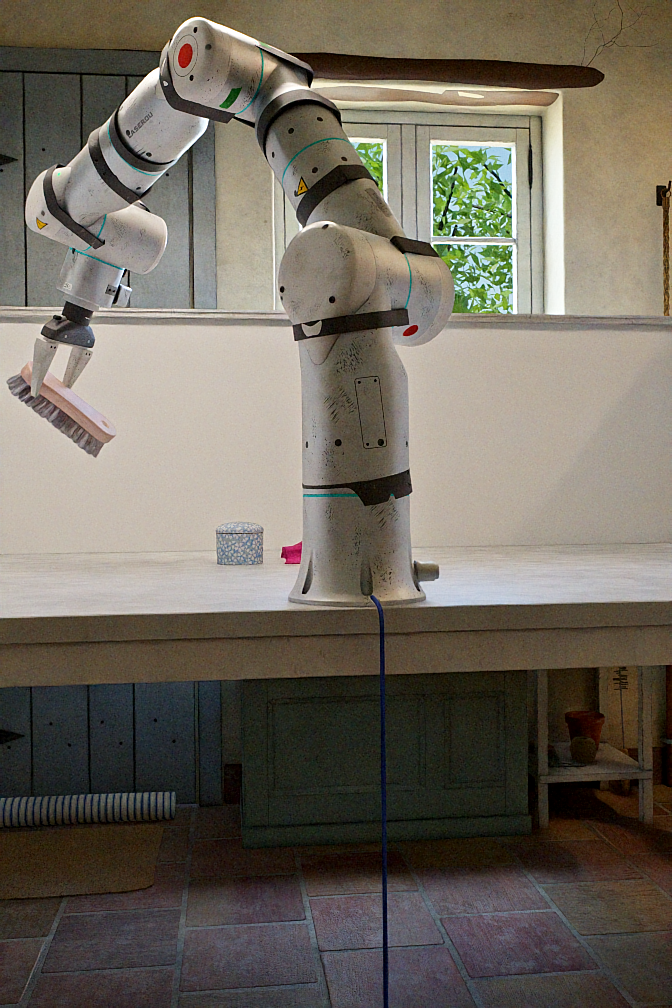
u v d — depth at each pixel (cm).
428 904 207.5
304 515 112.1
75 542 227.7
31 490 226.3
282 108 123.0
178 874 225.4
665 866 227.0
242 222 278.4
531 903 207.2
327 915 202.2
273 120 124.1
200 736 274.8
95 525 228.2
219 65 123.6
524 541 241.6
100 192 144.8
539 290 306.6
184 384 230.7
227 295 278.0
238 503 232.5
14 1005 167.5
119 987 173.1
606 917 199.7
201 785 274.9
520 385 241.3
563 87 288.3
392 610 105.2
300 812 243.4
